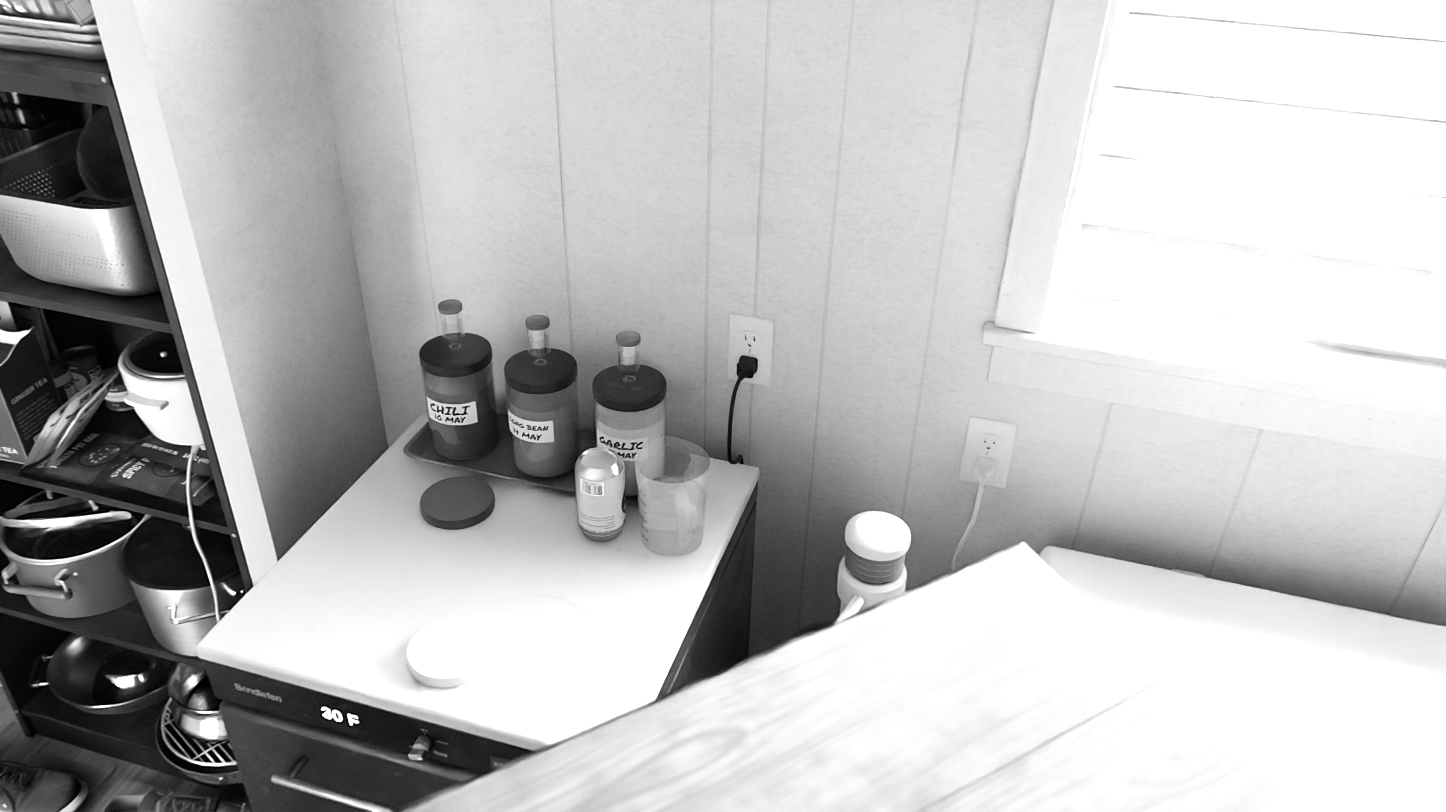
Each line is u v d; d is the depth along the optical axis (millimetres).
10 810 2093
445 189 1635
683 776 671
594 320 1678
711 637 1561
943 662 755
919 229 1446
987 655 761
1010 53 1298
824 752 689
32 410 1833
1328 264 1341
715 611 1555
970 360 1524
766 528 1793
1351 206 1318
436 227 1676
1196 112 1300
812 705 720
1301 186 1319
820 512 1743
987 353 1511
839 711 717
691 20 1391
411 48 1529
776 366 1624
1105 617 1414
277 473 1664
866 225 1466
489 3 1460
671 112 1464
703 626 1497
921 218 1438
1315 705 1299
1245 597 1452
